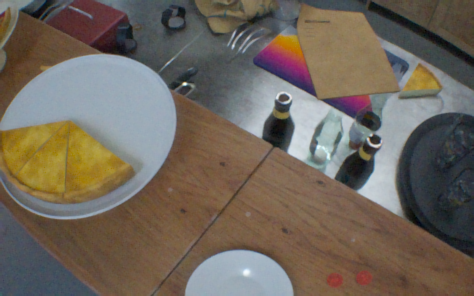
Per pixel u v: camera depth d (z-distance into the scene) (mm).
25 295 1523
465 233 731
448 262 538
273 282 526
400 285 527
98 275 543
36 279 1567
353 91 896
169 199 599
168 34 996
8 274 1566
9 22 659
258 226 578
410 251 552
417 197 775
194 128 656
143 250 562
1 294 1508
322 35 979
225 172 618
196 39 985
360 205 589
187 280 541
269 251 560
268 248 562
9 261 1599
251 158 629
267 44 973
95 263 551
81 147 486
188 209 591
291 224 578
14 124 542
